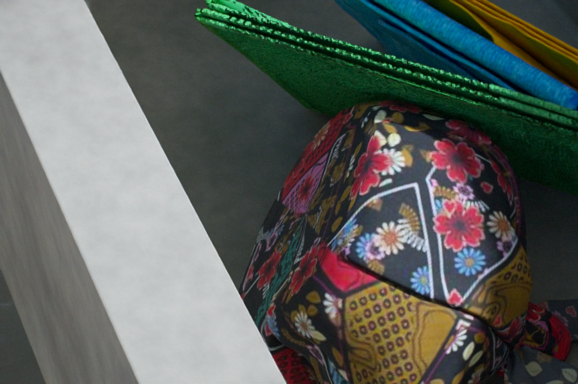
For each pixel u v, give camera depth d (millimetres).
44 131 546
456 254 610
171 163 826
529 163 746
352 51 643
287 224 693
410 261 606
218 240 787
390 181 616
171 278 498
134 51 893
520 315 632
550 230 797
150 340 479
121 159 537
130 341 478
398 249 607
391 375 609
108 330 497
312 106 836
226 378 469
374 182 619
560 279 773
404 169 619
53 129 547
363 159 636
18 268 738
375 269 606
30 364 1239
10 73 568
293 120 853
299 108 860
